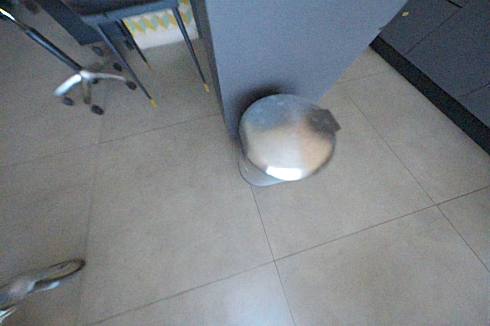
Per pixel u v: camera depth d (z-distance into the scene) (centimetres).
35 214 55.7
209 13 17.5
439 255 46.1
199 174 59.8
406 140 62.7
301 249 48.1
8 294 33.2
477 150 59.7
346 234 49.3
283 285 44.5
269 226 51.2
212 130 68.4
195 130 68.7
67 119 74.3
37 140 69.7
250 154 24.0
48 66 92.6
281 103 25.6
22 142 69.5
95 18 39.3
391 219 50.7
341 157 60.6
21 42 105.1
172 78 83.9
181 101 76.5
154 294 44.7
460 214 50.6
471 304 41.3
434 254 46.3
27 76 89.3
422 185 54.9
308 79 35.8
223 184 57.8
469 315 40.4
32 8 119.4
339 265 46.0
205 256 48.2
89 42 83.8
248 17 19.1
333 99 73.3
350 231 49.7
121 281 46.3
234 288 44.6
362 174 57.4
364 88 75.6
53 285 38.7
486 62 51.8
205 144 65.5
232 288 44.6
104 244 50.7
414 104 70.3
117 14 40.1
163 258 48.4
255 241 49.5
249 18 19.2
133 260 48.5
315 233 49.8
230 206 54.3
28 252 50.6
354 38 27.6
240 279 45.5
